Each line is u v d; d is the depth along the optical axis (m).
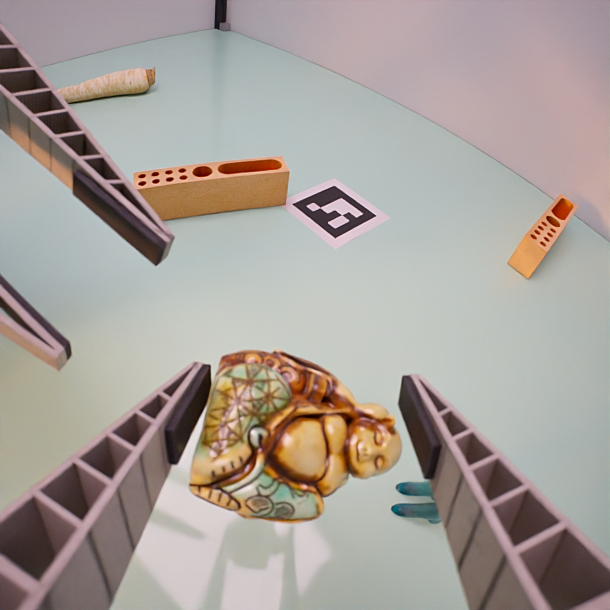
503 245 0.399
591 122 0.395
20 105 0.085
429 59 0.517
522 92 0.443
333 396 0.098
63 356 0.075
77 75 0.575
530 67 0.417
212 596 0.179
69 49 0.614
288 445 0.084
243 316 0.301
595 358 0.316
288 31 0.679
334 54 0.636
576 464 0.249
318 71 0.651
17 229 0.329
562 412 0.277
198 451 0.080
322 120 0.520
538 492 0.054
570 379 0.298
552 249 0.410
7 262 0.303
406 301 0.330
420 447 0.081
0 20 0.517
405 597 0.188
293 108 0.535
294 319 0.305
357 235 0.374
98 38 0.638
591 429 0.269
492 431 0.263
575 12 0.352
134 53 0.655
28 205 0.352
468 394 0.280
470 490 0.057
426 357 0.297
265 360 0.100
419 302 0.331
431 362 0.295
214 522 0.207
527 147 0.478
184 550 0.193
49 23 0.562
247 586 0.186
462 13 0.441
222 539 0.201
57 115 0.091
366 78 0.618
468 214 0.424
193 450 0.232
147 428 0.074
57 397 0.238
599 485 0.239
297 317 0.306
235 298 0.310
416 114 0.582
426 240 0.384
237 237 0.353
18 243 0.318
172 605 0.173
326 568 0.197
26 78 0.091
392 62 0.565
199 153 0.434
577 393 0.290
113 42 0.665
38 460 0.209
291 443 0.084
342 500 0.224
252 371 0.090
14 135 0.094
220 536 0.202
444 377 0.288
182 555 0.191
